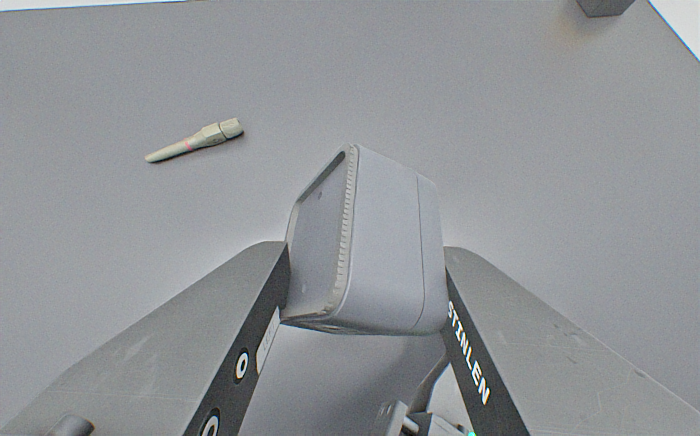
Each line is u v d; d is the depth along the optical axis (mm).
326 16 451
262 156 347
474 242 312
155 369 55
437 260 88
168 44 417
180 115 367
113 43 414
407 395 255
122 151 344
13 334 264
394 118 375
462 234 315
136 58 404
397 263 77
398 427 120
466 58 423
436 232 94
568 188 342
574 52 435
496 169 349
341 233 73
